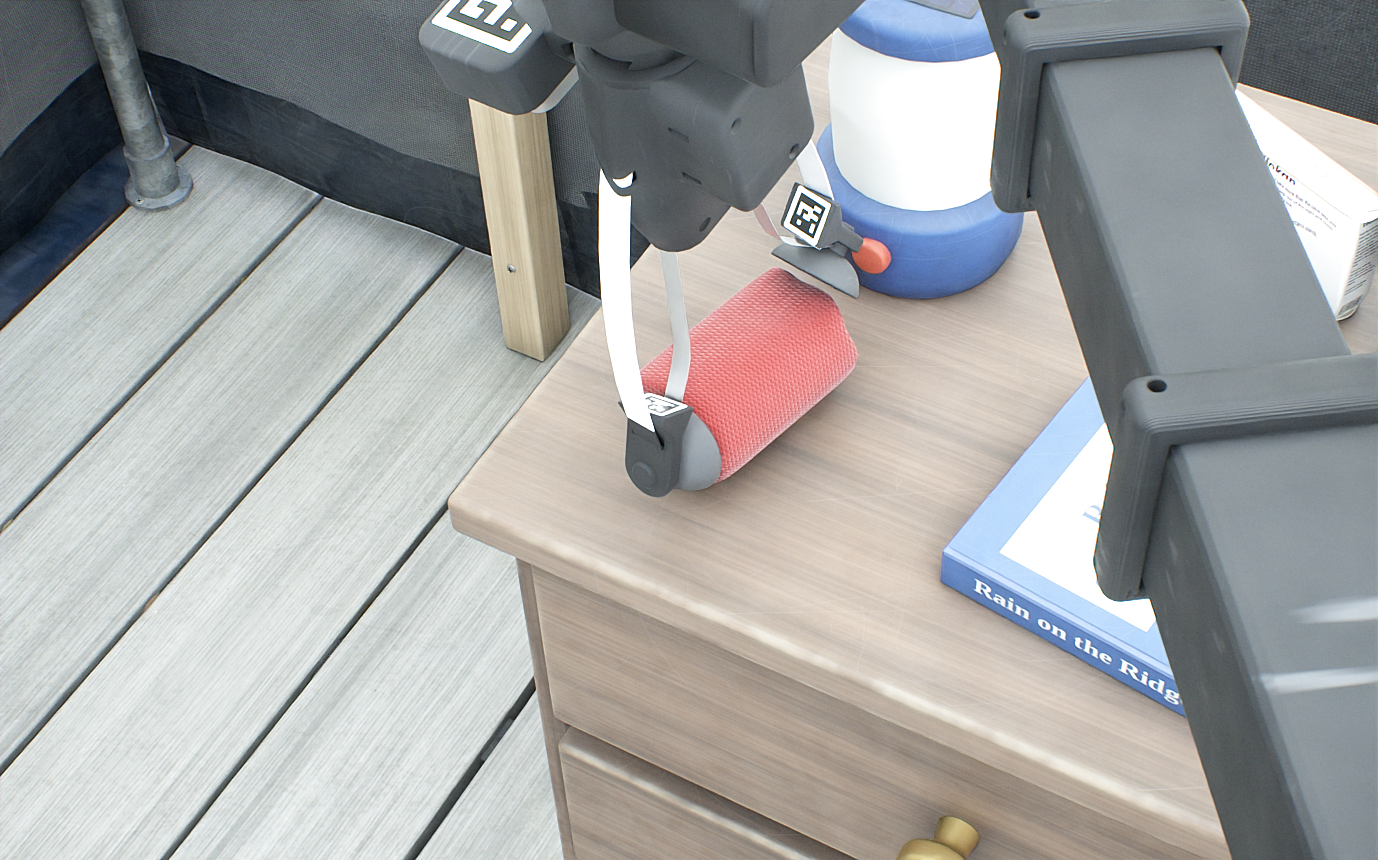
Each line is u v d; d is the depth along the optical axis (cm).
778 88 64.9
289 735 144.7
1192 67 43.2
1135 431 36.1
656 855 101.0
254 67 170.4
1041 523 81.3
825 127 100.2
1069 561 80.0
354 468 160.6
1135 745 76.9
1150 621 78.1
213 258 176.6
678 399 79.6
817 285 93.2
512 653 148.6
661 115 65.1
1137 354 38.5
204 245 177.7
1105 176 41.1
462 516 86.0
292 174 181.4
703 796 95.9
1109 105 42.5
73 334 171.2
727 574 82.7
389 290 173.3
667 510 85.0
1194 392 36.1
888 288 91.8
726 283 93.5
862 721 82.6
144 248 177.7
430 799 140.9
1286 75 119.2
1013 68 43.7
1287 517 35.1
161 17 172.1
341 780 142.2
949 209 88.9
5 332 171.6
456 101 159.2
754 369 83.0
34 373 168.4
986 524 81.4
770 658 81.4
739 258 94.5
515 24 69.5
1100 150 41.6
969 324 91.3
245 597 152.8
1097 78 43.1
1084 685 78.7
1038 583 79.4
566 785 100.7
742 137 64.4
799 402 84.5
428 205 174.0
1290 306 38.6
